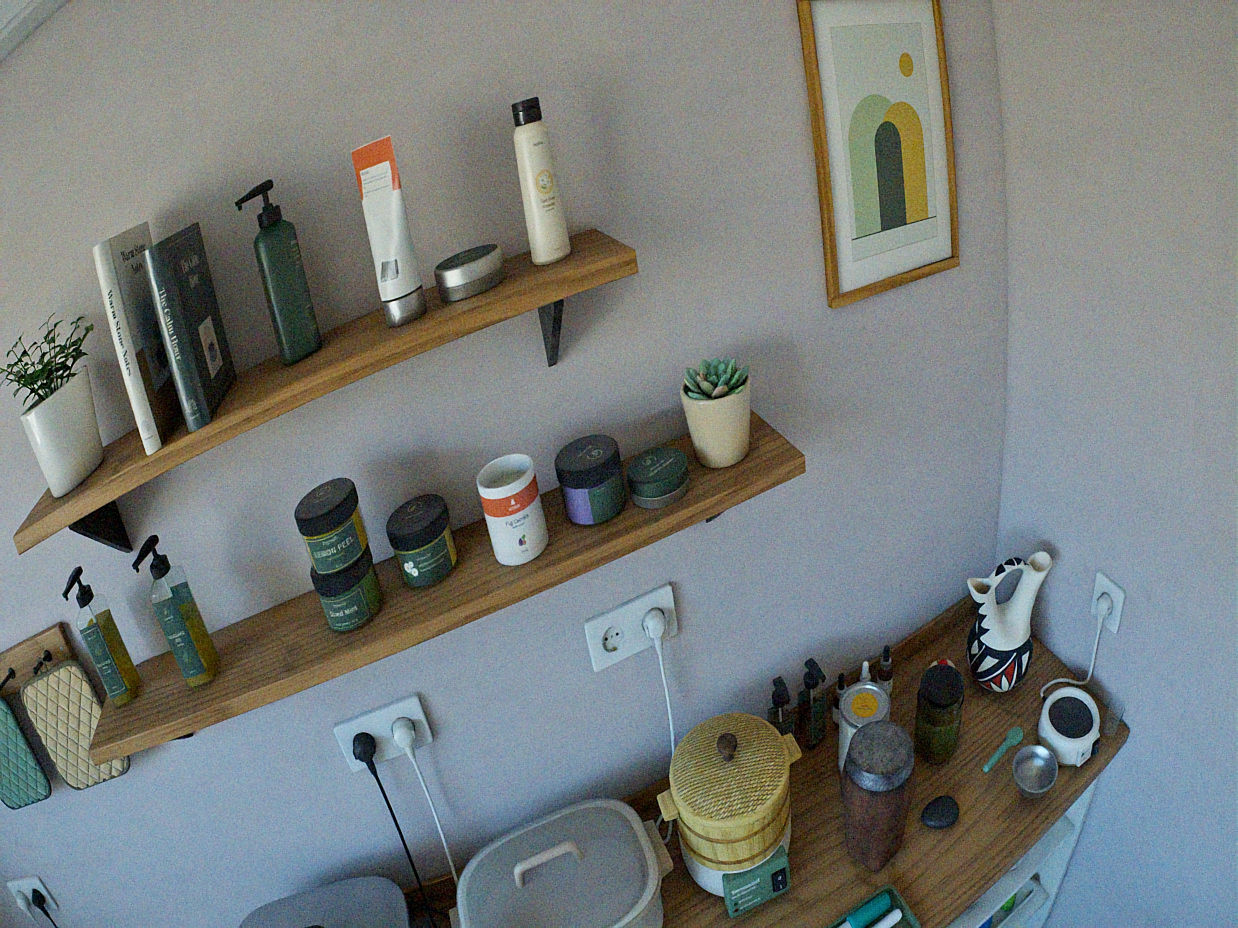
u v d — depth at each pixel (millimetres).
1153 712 940
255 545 852
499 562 858
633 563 1060
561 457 883
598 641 1071
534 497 834
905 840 1033
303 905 924
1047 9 847
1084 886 1168
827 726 1282
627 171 875
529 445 947
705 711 1208
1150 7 634
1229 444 702
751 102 898
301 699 942
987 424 1250
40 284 627
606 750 1160
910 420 1169
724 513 1089
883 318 1082
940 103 983
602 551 841
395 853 1086
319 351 733
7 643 723
